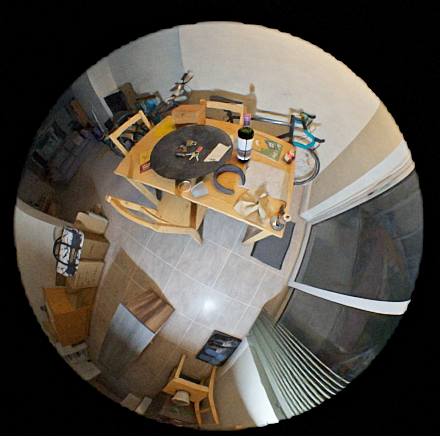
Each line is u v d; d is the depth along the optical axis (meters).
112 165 1.590
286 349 0.475
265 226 0.543
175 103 0.737
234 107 0.641
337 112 0.434
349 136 0.531
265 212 0.519
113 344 0.517
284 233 1.280
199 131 0.641
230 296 1.126
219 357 0.865
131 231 1.289
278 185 0.596
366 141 0.354
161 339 0.969
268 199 0.578
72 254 0.661
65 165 1.255
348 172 0.615
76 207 1.398
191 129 0.641
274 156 0.650
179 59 0.513
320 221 1.048
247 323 1.044
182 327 1.027
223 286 1.153
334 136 0.654
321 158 0.963
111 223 1.315
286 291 1.120
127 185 1.457
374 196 0.400
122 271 1.165
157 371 0.795
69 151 1.317
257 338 0.821
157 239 1.269
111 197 0.434
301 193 1.420
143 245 1.250
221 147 0.594
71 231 0.653
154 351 0.907
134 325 0.602
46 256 0.459
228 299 1.118
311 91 0.424
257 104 0.815
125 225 1.308
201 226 1.306
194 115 0.594
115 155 1.659
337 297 0.476
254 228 1.300
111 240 1.257
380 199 0.922
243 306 1.097
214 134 0.627
